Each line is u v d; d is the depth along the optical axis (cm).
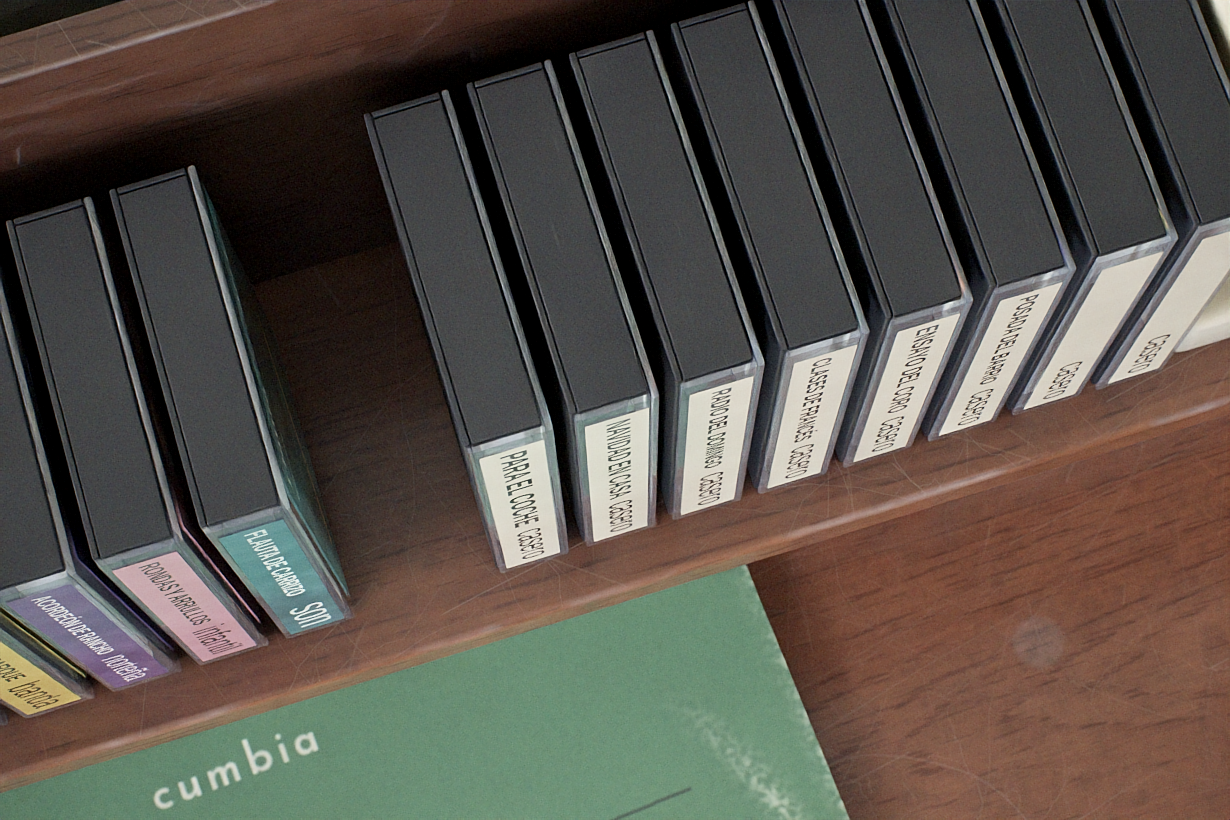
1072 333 51.1
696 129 48.5
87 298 46.5
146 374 47.2
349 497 56.8
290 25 45.8
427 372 57.5
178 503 46.2
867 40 47.6
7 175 48.1
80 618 48.3
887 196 46.8
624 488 52.0
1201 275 49.8
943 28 47.7
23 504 45.5
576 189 46.9
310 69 47.9
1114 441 57.3
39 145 47.3
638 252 46.6
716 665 70.9
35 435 46.4
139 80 46.0
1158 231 46.6
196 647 53.9
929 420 55.9
